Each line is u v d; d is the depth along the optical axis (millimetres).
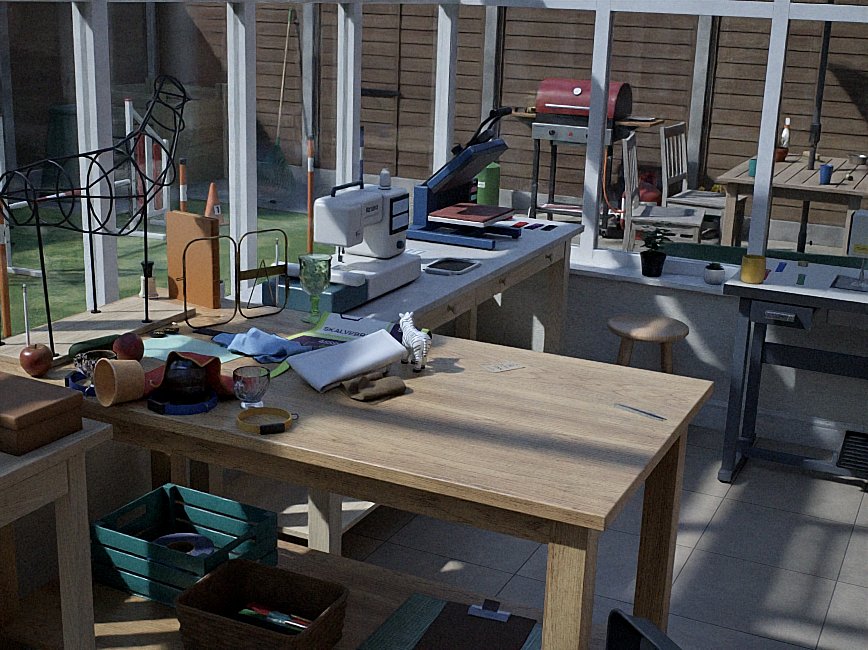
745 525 3984
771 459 4423
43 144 9729
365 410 2362
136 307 2969
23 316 6093
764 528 3966
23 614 2791
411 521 3924
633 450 2206
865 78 8206
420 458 2132
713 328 4786
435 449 2176
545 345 4942
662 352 4707
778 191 6663
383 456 2135
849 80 8254
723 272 4752
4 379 2288
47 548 3059
